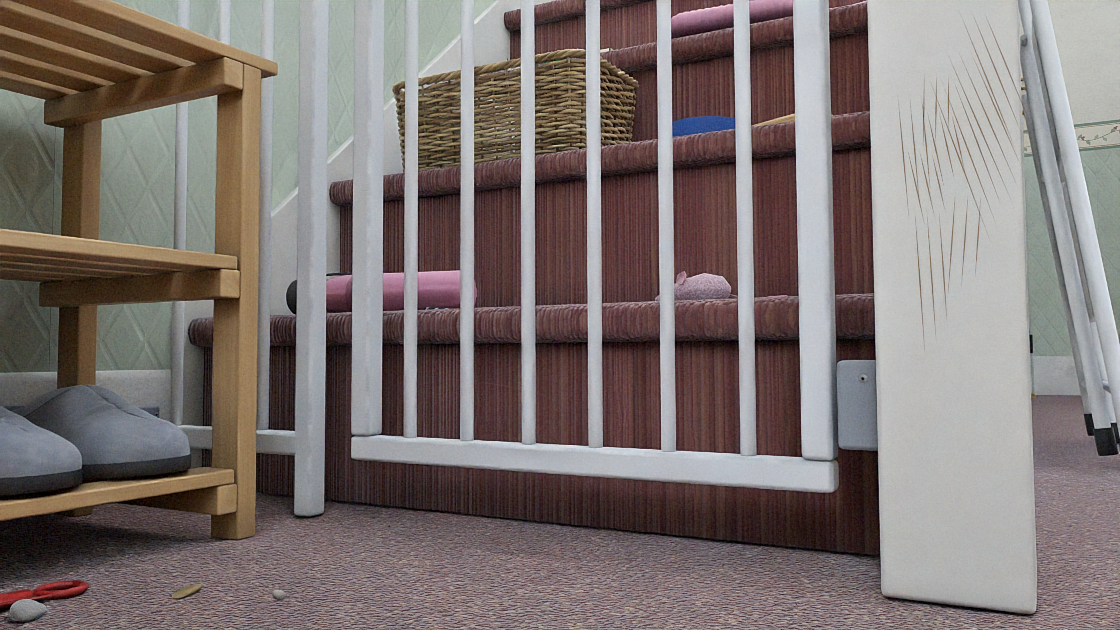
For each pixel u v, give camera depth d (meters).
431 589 0.578
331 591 0.574
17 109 0.862
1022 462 0.511
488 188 1.108
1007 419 0.516
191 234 1.035
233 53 0.745
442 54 1.460
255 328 0.755
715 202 0.967
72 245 0.616
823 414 0.599
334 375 0.927
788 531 0.690
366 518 0.830
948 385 0.532
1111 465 1.188
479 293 1.114
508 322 0.798
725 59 1.205
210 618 0.516
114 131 0.952
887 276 0.552
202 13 1.058
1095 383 1.176
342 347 0.923
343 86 1.270
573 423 0.786
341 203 1.218
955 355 0.531
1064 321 3.121
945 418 0.532
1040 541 0.715
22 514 0.580
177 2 1.027
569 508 0.784
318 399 0.838
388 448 0.780
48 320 0.883
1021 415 0.513
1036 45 1.265
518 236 1.089
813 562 0.647
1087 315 1.188
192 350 1.013
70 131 0.870
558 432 0.793
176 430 0.695
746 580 0.597
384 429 0.891
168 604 0.546
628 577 0.606
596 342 0.692
